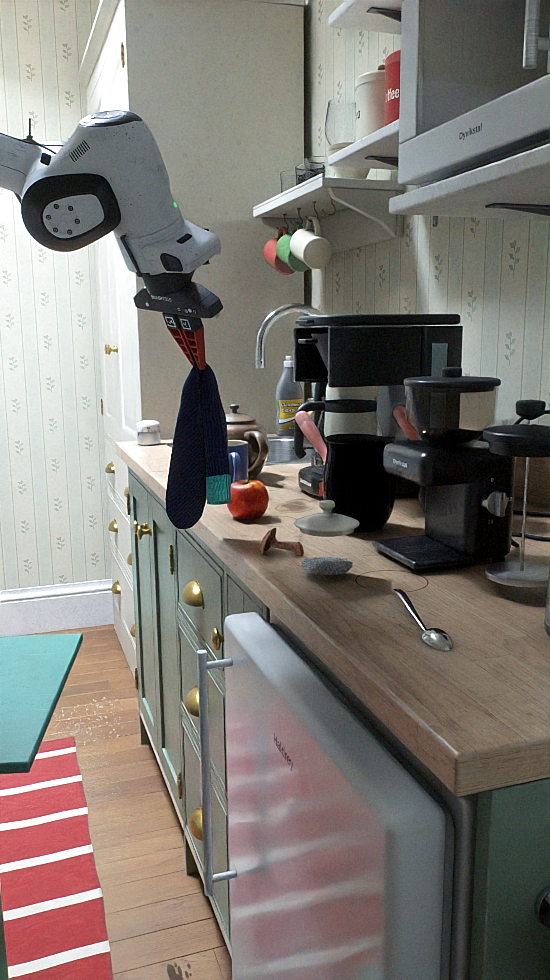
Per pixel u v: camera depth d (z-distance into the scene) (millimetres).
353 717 754
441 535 1050
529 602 872
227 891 1403
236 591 1206
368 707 699
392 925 611
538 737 585
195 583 1459
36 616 3230
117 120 895
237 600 1205
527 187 844
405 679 683
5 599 3179
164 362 2250
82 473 3204
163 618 1880
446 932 641
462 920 631
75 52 2917
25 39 2858
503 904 599
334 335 1317
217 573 1306
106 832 1945
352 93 2003
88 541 3262
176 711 1761
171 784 1895
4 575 3179
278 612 922
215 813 1458
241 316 2297
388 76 1489
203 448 1144
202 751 1008
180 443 1119
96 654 3022
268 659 888
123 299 2419
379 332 1341
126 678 2810
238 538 1155
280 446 2199
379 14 1575
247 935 1028
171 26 2095
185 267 954
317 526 930
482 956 605
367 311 2012
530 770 583
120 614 3050
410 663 716
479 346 1555
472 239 1551
